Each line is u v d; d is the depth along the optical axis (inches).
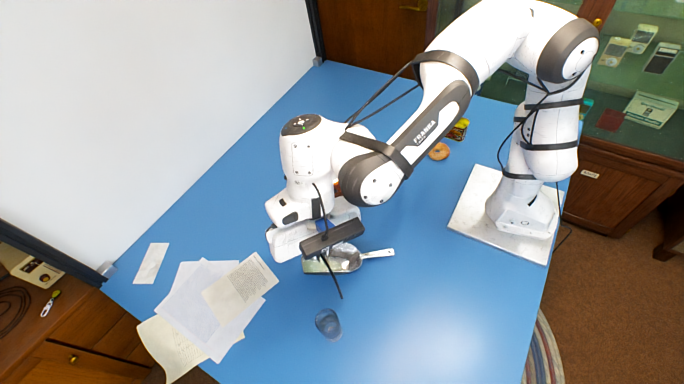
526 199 38.30
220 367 36.24
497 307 37.17
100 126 38.05
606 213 67.51
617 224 68.06
